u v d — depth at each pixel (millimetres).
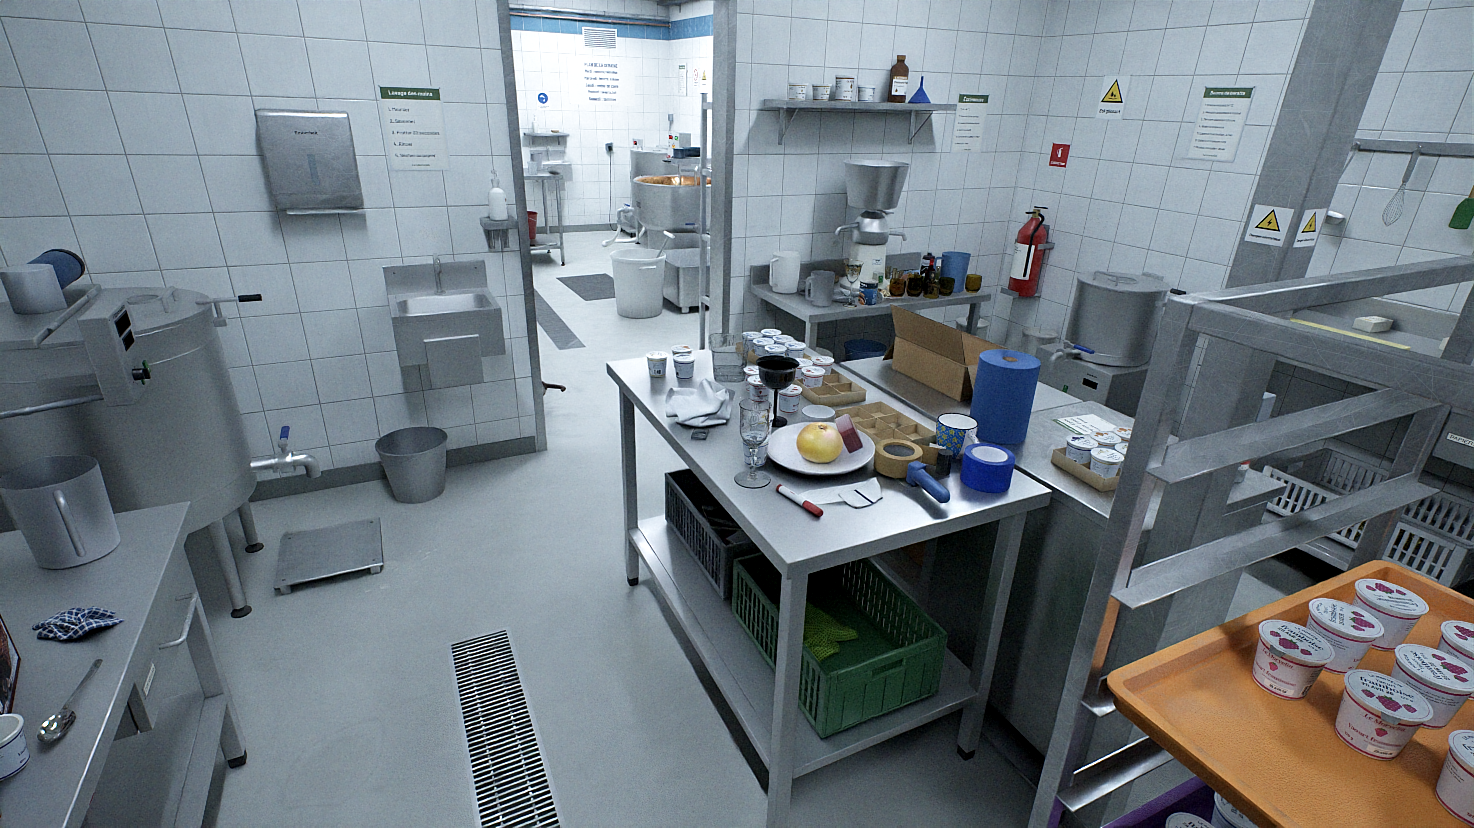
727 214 3602
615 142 8894
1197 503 1402
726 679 1925
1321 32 1121
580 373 4623
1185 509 1425
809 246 3889
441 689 2192
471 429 3434
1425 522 2717
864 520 1530
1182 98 3449
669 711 2138
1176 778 1990
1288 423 812
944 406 2109
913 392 2201
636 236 8473
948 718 2148
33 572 1456
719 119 3484
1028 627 1835
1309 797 731
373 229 2950
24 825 978
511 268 3244
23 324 1997
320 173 2694
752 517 1527
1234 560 846
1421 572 2428
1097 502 1630
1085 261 4039
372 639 2379
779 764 1645
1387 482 991
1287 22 3035
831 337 4178
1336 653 877
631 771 1949
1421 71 2691
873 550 1476
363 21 2693
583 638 2408
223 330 2853
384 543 2869
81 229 2563
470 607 2534
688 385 2197
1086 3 3816
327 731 2044
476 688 2199
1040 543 1757
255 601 2536
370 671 2251
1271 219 1216
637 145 7896
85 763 1064
